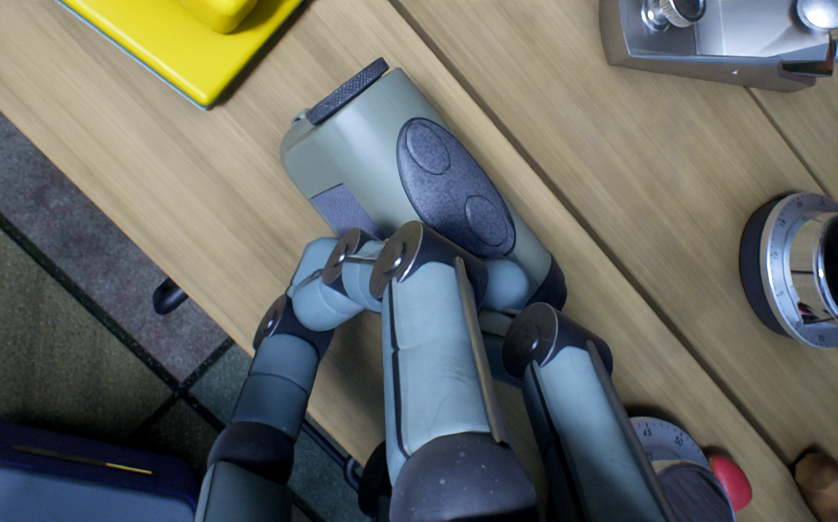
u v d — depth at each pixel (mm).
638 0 310
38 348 927
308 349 161
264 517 122
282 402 148
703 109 339
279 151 237
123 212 211
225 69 220
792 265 308
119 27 208
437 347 98
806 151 370
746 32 325
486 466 76
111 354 965
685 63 312
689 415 298
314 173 201
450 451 78
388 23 267
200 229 220
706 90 343
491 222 192
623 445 110
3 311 917
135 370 975
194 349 1016
